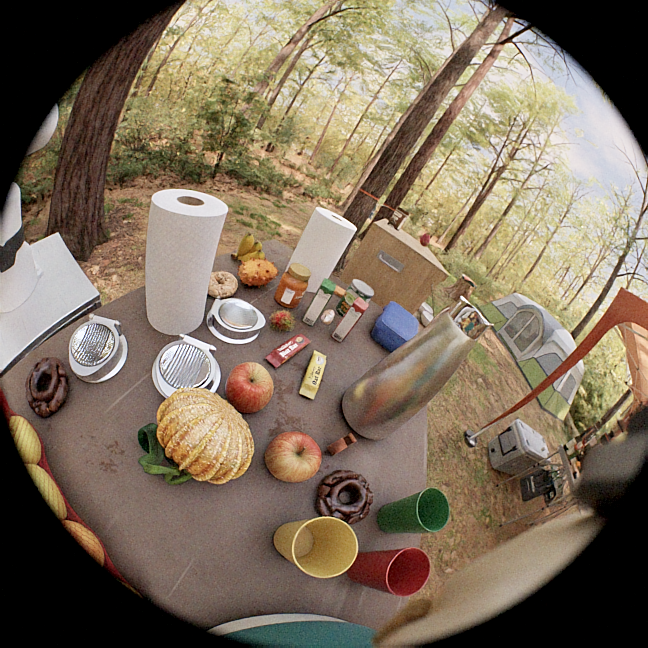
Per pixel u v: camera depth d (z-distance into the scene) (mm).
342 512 222
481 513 1034
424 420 486
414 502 211
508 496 1243
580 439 830
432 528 189
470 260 15319
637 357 704
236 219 2967
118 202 1726
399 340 620
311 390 394
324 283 512
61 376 131
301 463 229
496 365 4055
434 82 1709
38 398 78
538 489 836
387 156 2395
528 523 906
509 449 1465
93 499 73
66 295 212
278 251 805
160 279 260
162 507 133
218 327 387
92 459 111
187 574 76
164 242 229
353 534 151
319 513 228
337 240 593
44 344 132
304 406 373
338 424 376
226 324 390
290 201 5621
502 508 1102
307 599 103
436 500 232
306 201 6765
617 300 708
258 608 71
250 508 195
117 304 291
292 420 339
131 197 1948
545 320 4944
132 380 230
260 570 125
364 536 214
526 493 915
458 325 266
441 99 1839
